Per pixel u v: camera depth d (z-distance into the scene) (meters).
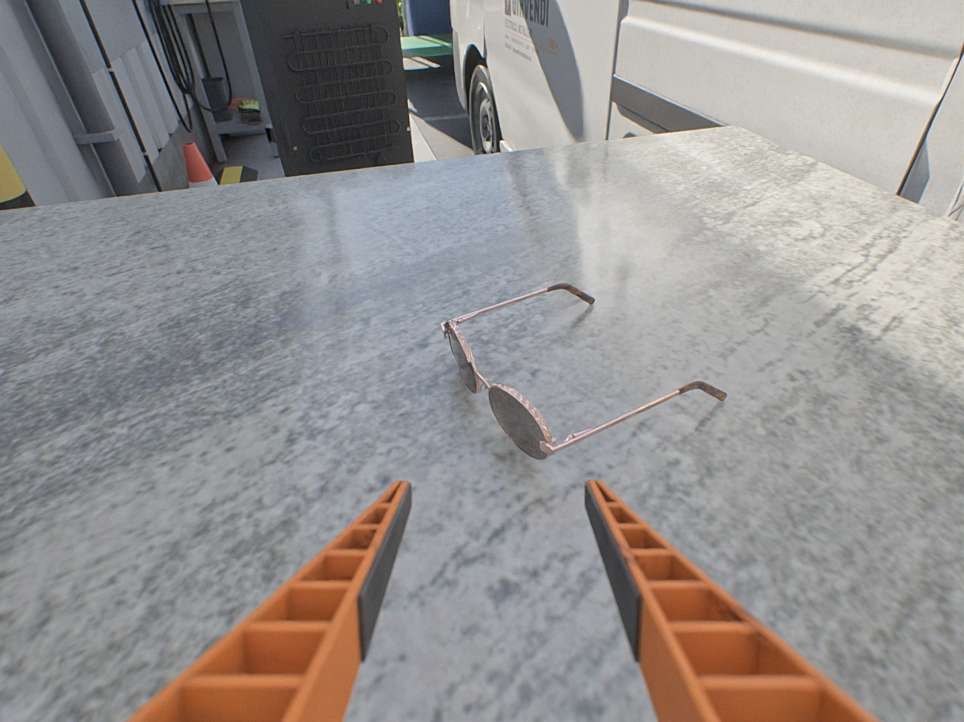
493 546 0.294
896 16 0.652
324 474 0.337
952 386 0.383
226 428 0.371
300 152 1.338
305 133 1.320
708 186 0.686
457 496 0.321
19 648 0.259
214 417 0.380
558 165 0.763
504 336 0.446
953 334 0.430
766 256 0.539
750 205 0.637
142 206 0.689
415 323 0.465
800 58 0.802
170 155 2.605
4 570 0.292
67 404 0.396
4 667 0.252
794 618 0.259
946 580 0.272
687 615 0.107
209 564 0.291
